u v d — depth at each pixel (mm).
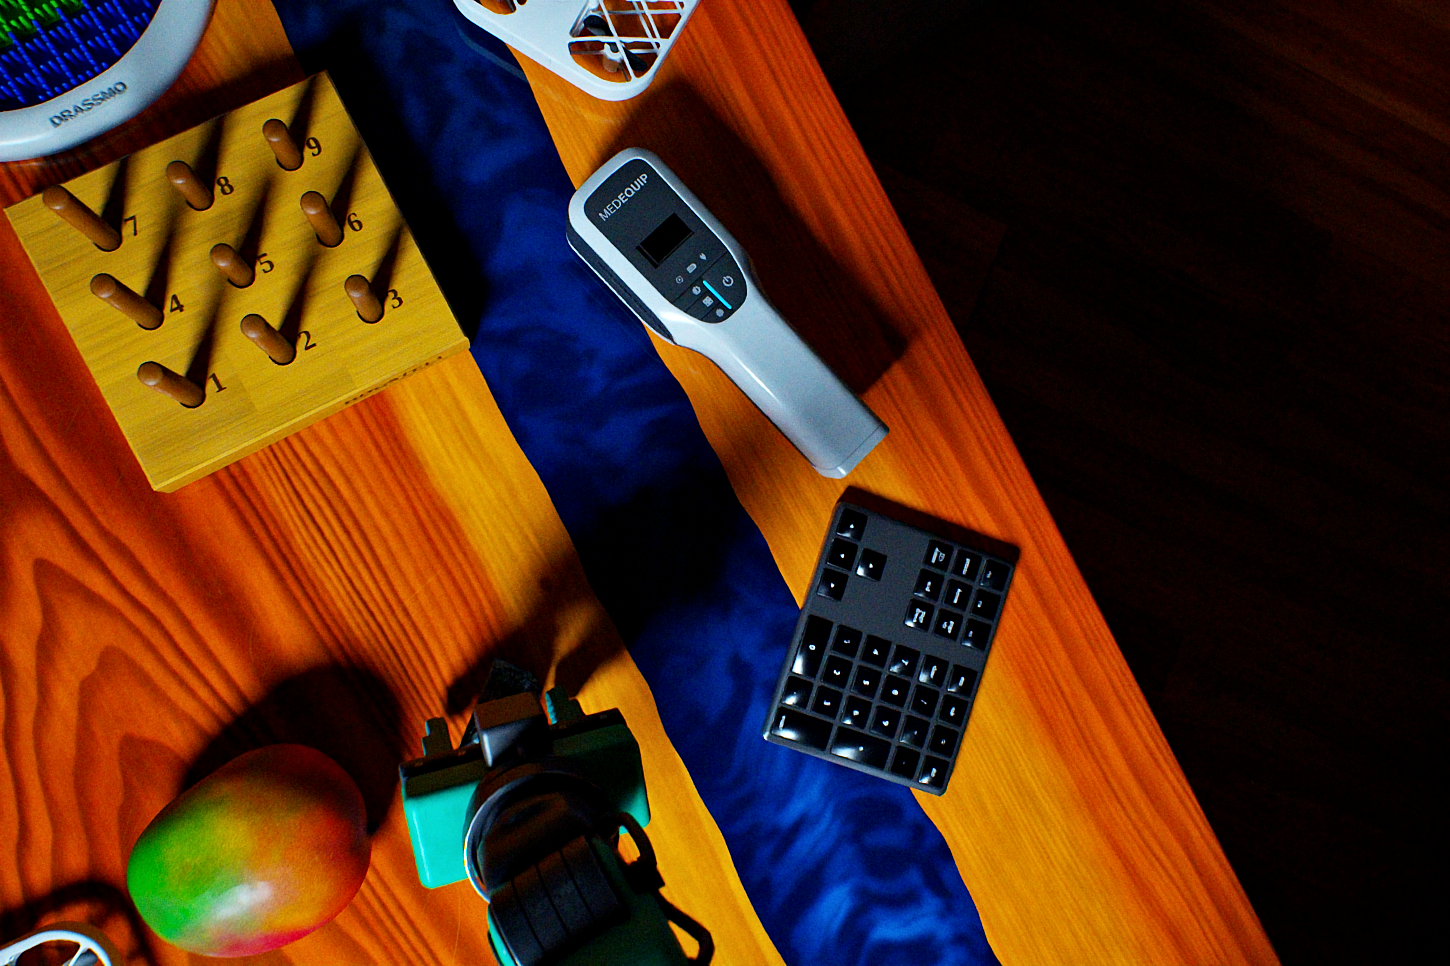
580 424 746
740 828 748
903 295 785
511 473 737
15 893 678
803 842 754
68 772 686
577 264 751
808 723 747
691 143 767
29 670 686
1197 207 1662
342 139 698
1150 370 1636
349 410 723
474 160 744
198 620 702
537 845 522
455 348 714
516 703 612
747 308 706
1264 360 1666
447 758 614
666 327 711
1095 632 794
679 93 768
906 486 778
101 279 598
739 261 710
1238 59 1685
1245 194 1675
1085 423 1616
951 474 784
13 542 688
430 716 721
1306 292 1682
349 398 699
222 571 706
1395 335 1702
